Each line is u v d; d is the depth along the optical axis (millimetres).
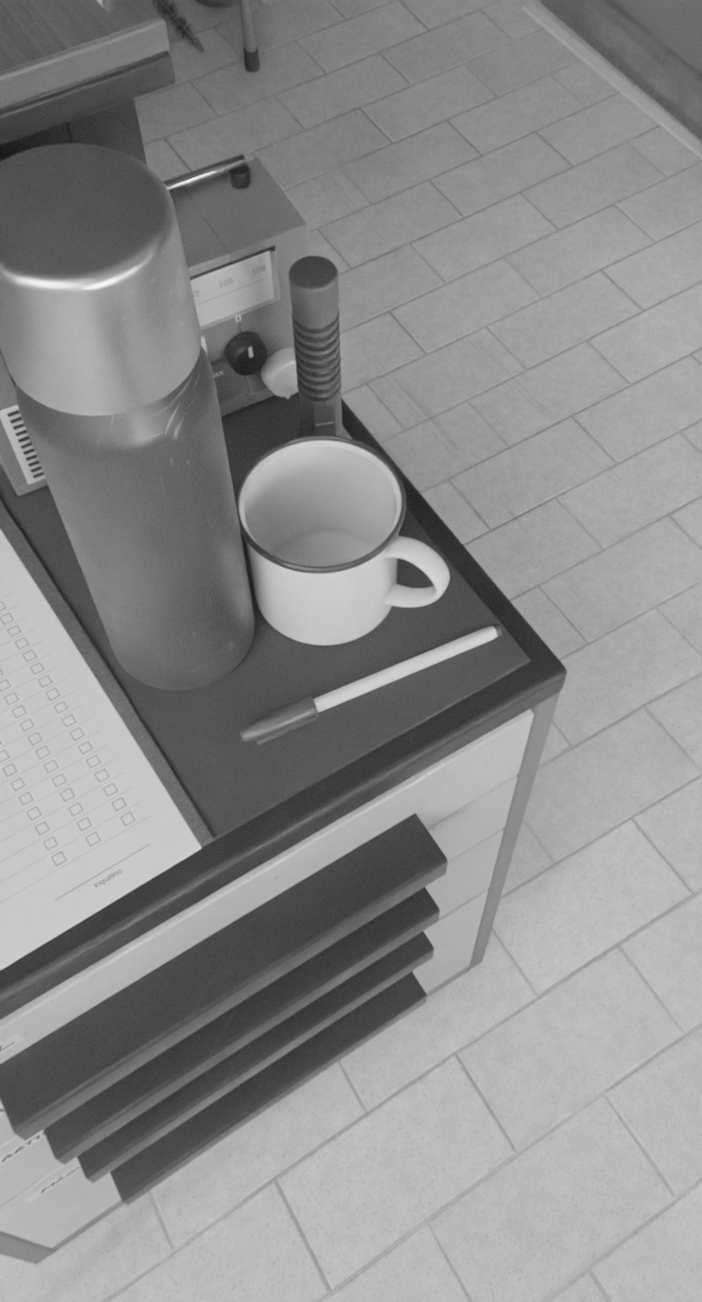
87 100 711
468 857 798
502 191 1771
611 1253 1034
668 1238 1040
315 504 647
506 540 1435
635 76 1881
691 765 1272
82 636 631
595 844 1225
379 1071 1109
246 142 1834
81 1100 601
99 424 444
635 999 1142
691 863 1214
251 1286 1023
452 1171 1065
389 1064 1112
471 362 1593
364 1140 1079
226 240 625
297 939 625
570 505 1462
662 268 1680
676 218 1733
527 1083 1103
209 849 572
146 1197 1058
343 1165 1068
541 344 1608
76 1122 663
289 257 642
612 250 1701
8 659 623
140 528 490
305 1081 884
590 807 1247
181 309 423
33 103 696
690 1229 1043
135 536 495
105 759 591
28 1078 591
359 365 1592
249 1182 1062
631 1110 1091
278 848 585
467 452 1510
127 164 413
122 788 582
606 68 1905
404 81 1907
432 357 1599
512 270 1684
